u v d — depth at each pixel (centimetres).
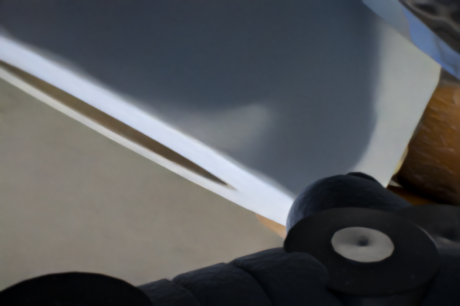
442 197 38.3
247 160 16.2
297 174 16.9
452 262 10.4
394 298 9.8
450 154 29.4
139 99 15.3
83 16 15.3
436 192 37.8
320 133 17.1
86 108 26.5
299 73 16.4
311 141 17.0
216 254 42.0
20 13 15.3
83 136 34.9
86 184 35.7
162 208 38.8
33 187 34.0
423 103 20.6
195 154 17.0
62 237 35.6
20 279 34.7
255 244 43.7
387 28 17.6
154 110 15.4
